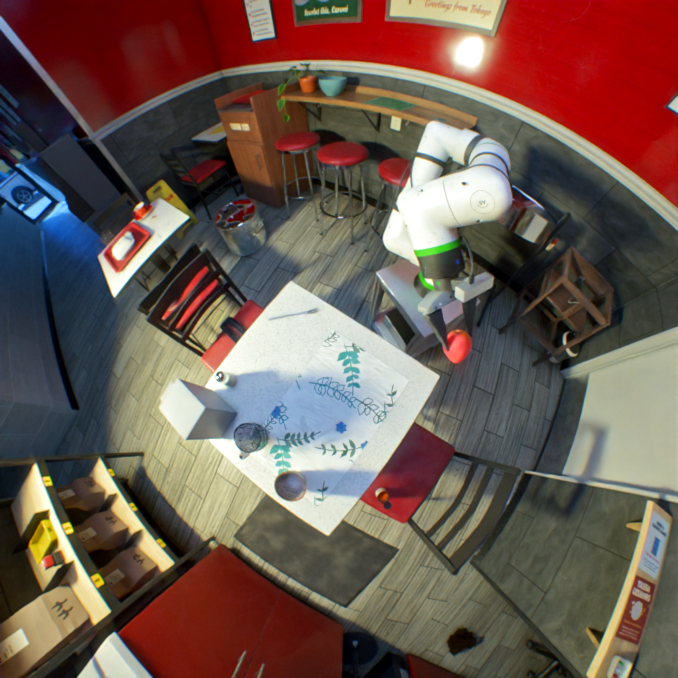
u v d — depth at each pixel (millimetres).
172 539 1007
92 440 1204
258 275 1712
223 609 554
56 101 537
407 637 784
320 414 656
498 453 1256
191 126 1406
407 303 927
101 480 774
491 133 853
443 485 1205
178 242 1900
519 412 1342
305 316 761
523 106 619
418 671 602
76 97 581
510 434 1293
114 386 1386
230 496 1171
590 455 806
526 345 1513
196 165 1775
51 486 460
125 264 866
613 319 1012
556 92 483
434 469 831
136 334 1552
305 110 1329
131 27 526
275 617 655
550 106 545
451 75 690
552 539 644
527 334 1545
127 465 1171
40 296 1600
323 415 655
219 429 587
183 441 1279
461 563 418
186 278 777
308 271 1716
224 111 1109
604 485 576
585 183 696
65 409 1147
